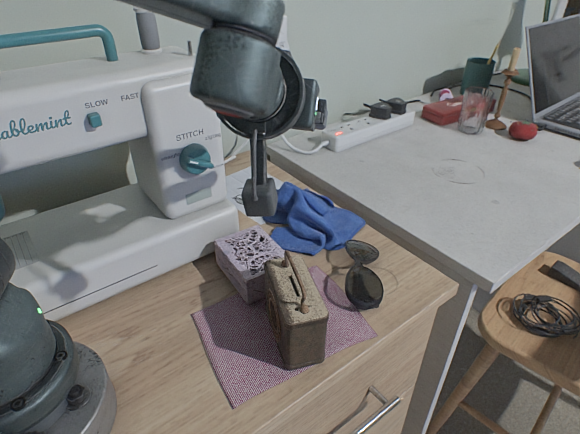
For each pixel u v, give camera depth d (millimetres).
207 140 565
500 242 676
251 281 543
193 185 585
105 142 497
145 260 569
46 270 511
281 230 689
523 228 707
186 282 600
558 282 1004
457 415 1199
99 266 530
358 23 1005
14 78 456
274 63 234
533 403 1230
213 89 224
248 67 222
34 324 349
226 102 226
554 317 896
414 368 699
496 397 1245
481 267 626
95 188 792
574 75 1179
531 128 972
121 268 551
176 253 596
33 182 720
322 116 362
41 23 625
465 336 1430
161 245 574
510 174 862
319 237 657
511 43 1484
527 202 774
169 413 438
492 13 1328
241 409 442
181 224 591
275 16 229
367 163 901
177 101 514
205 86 225
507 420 1187
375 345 512
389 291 585
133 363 488
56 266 517
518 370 1321
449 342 727
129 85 483
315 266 627
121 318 544
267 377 472
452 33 1248
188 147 545
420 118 1113
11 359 322
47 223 591
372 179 844
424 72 1252
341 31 984
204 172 586
